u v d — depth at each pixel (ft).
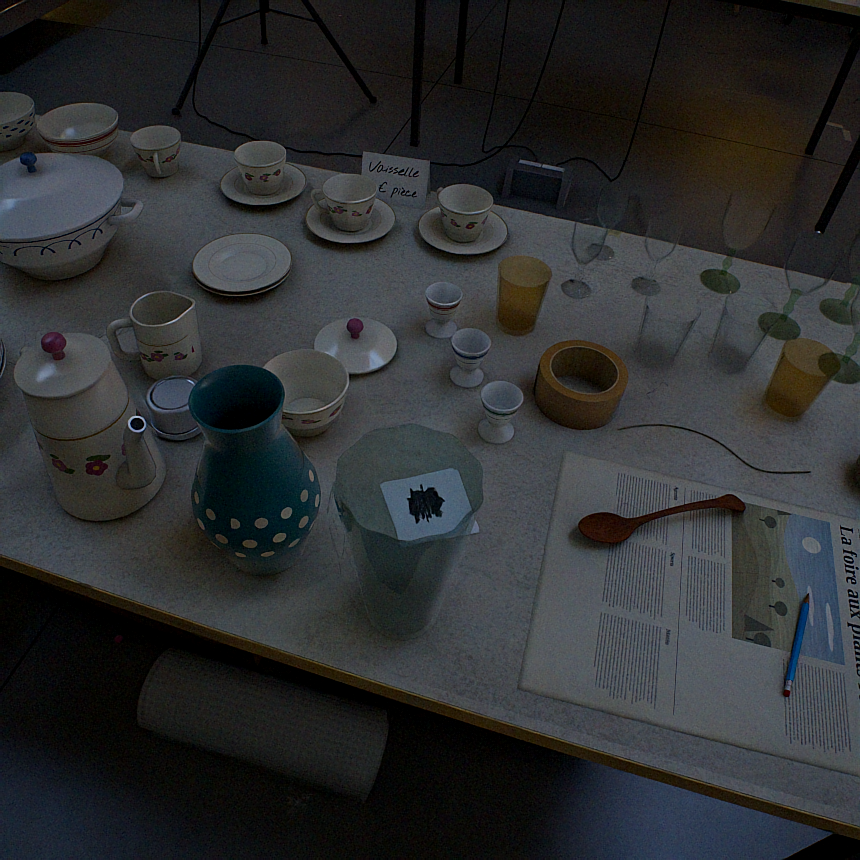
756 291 3.457
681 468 2.697
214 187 3.798
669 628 2.260
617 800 4.182
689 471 2.690
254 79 10.258
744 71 11.542
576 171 8.976
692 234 8.189
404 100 10.031
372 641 2.183
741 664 2.192
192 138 9.031
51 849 3.833
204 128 9.218
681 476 2.672
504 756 4.321
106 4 12.056
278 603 2.248
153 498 2.479
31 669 4.493
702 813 4.152
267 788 4.125
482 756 4.314
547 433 2.776
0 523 2.376
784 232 8.350
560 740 2.017
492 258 3.504
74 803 3.998
